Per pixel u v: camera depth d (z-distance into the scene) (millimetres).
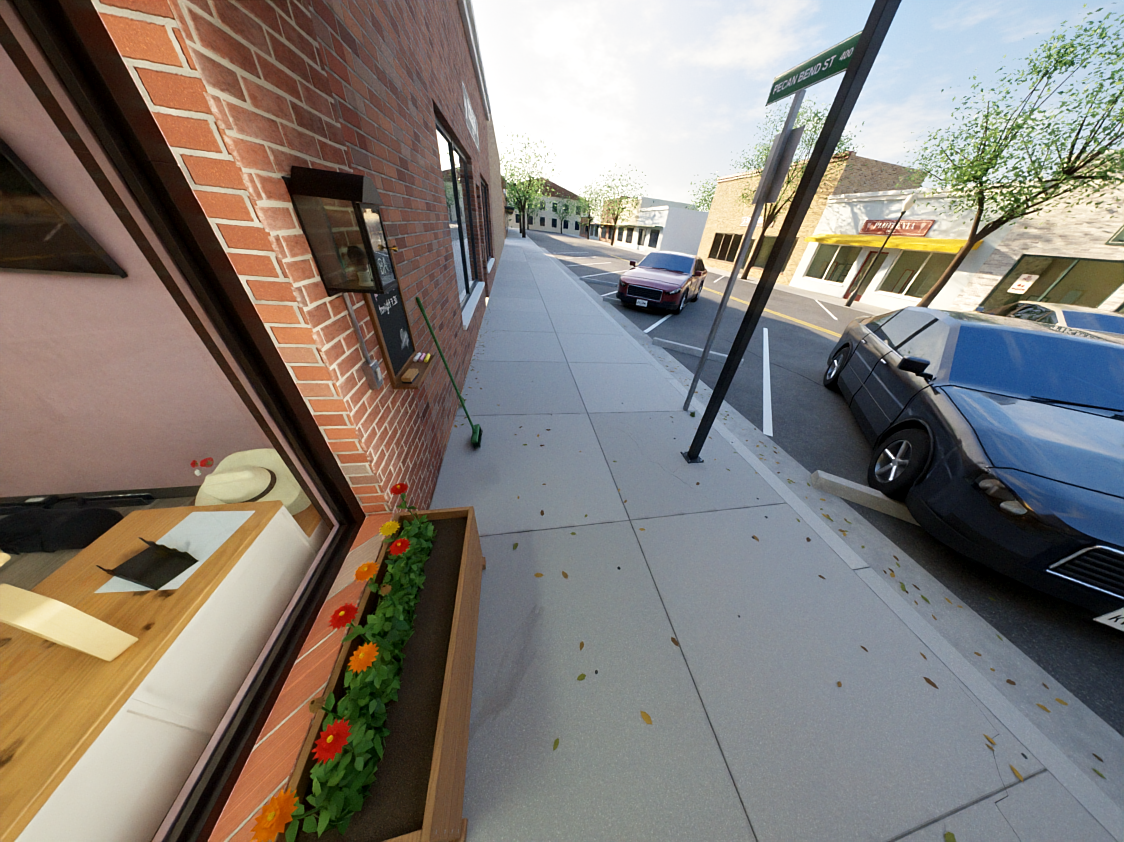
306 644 1026
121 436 1654
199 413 1662
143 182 641
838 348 4842
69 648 747
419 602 1123
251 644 1037
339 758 656
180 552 928
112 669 723
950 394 2326
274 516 1139
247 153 725
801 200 1660
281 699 909
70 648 747
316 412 1104
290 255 856
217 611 926
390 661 919
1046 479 1703
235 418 1717
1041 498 1638
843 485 2580
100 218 1160
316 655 1004
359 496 1383
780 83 2233
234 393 1636
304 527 1334
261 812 740
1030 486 1678
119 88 588
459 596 1107
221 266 781
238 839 707
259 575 1078
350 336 1153
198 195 724
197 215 726
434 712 880
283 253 829
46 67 532
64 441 1612
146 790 740
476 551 1500
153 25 580
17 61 538
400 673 916
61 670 713
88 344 1384
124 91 595
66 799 612
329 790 677
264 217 771
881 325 3872
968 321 2771
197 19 618
